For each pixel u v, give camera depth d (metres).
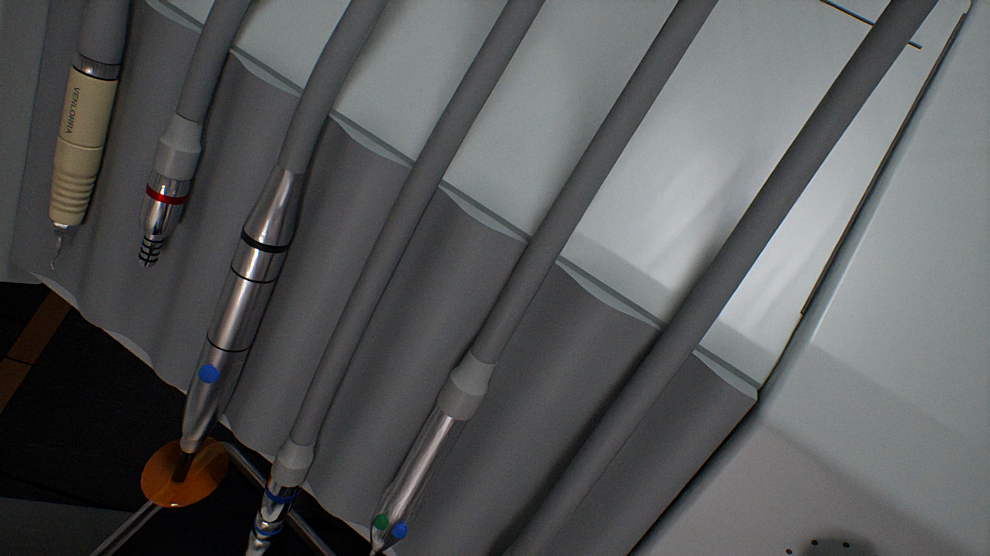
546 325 0.255
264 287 0.294
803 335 0.234
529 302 0.249
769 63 0.298
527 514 0.286
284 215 0.278
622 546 0.263
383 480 0.312
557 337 0.251
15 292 1.508
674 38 0.225
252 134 0.283
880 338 0.233
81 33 0.291
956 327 0.238
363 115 0.275
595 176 0.233
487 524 0.291
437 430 0.272
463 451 0.288
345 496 0.316
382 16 0.296
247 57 0.287
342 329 0.276
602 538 0.265
